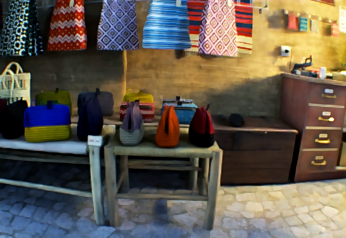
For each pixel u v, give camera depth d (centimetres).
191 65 218.7
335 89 169.9
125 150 125.0
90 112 129.6
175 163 176.7
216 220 144.0
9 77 177.6
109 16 174.4
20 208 139.4
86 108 127.3
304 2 203.5
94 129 131.6
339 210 143.7
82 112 127.3
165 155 125.2
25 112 121.5
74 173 196.9
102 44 178.3
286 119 208.2
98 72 213.6
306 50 213.6
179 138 143.5
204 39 173.8
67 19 176.1
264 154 180.4
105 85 215.5
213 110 227.0
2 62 217.7
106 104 185.2
